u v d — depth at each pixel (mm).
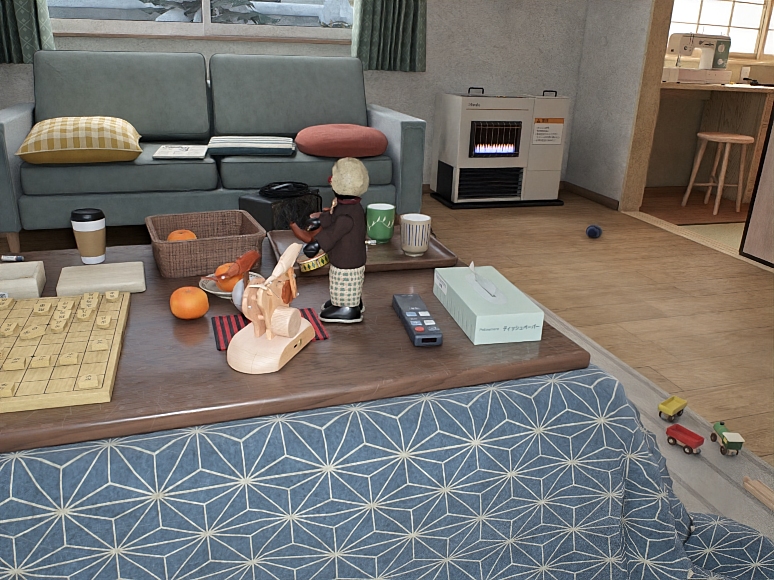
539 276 2563
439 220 3337
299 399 847
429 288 1235
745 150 3631
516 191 3745
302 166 2725
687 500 1285
